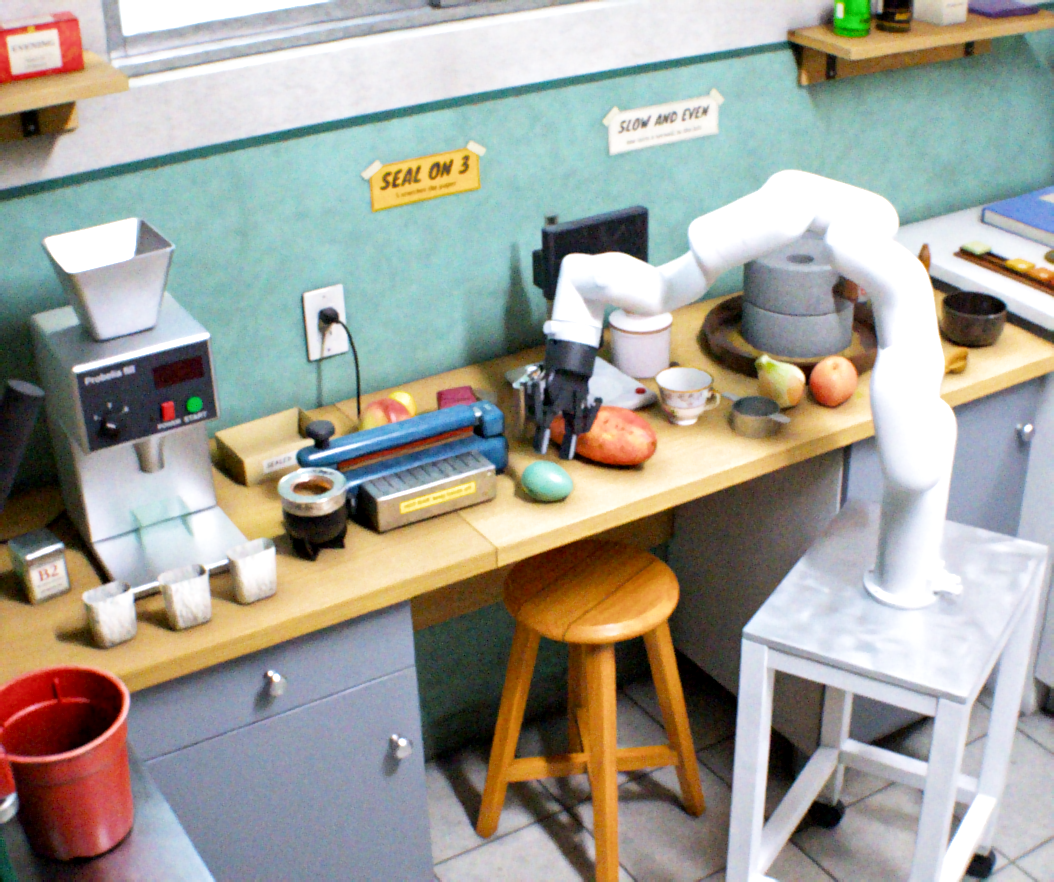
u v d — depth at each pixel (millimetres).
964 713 2046
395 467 2233
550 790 2941
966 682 2056
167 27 2246
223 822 2132
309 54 2280
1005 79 3121
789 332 2595
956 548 2359
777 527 2775
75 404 1951
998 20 2833
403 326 2575
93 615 1909
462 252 2578
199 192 2276
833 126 2912
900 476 2056
